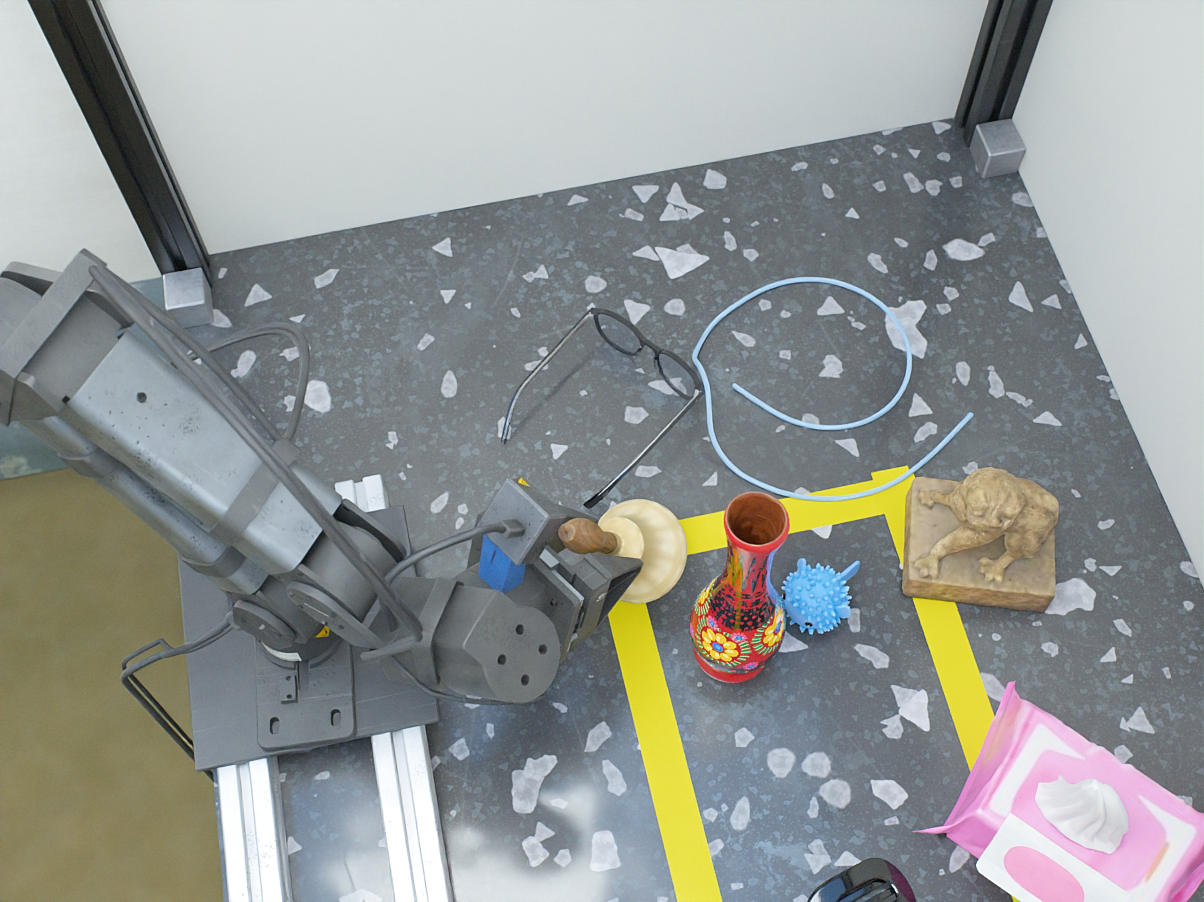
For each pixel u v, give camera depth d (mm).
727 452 1285
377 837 1133
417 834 1095
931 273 1369
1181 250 1141
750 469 1276
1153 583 1216
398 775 1122
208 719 1134
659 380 1321
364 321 1360
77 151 1586
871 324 1344
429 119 1301
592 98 1321
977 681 1180
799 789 1142
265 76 1215
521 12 1212
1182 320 1161
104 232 1710
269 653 1140
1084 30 1230
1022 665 1185
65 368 863
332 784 1154
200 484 887
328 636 1127
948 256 1377
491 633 896
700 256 1385
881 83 1387
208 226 1365
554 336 1346
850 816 1131
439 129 1315
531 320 1355
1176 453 1214
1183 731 1156
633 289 1369
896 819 1129
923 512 1214
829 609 1165
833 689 1180
